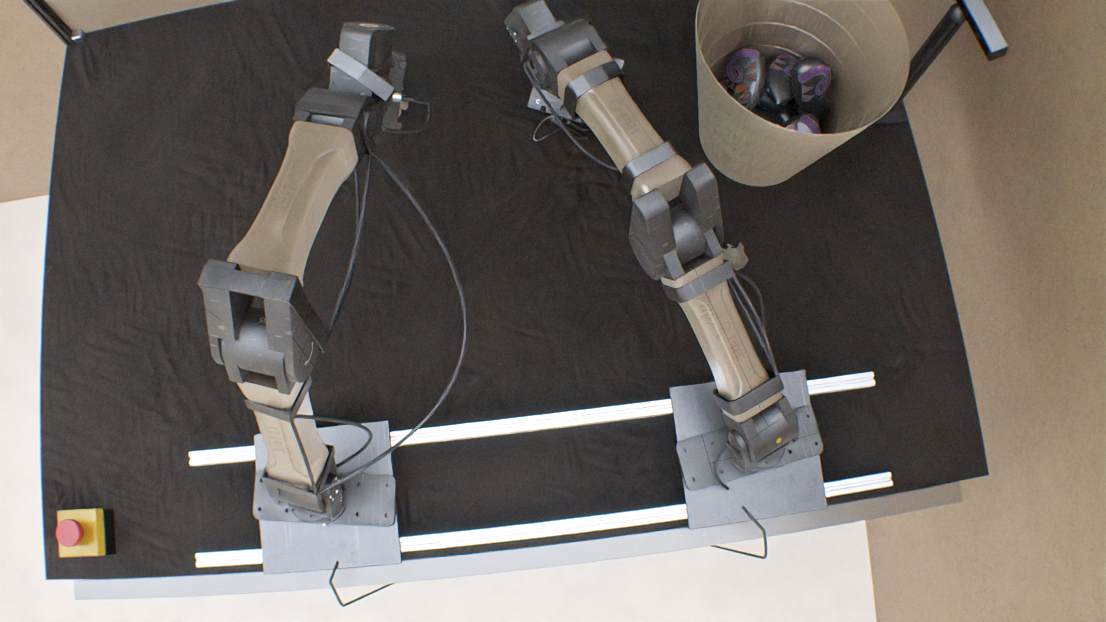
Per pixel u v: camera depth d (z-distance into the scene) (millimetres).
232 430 1110
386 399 1119
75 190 1202
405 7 1266
